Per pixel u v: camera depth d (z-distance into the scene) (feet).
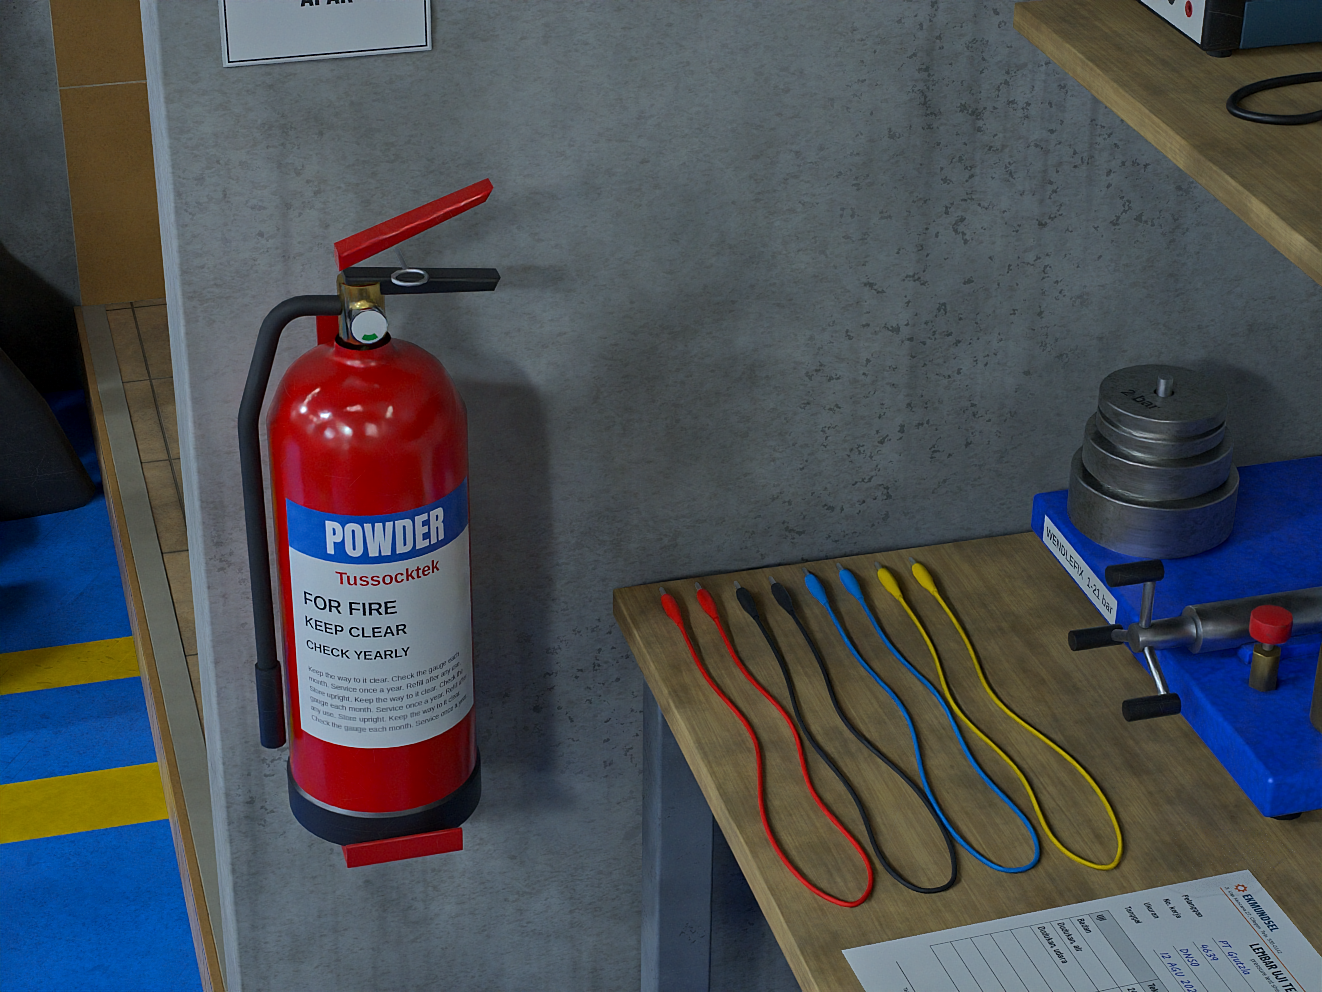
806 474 7.102
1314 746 6.046
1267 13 5.982
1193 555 6.797
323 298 6.111
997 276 6.966
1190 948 5.662
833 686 6.546
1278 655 6.201
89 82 12.584
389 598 6.275
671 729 6.502
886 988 5.538
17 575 11.750
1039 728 6.392
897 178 6.745
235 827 7.147
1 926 9.589
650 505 7.014
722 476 7.032
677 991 7.374
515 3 6.243
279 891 7.288
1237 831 6.033
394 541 6.204
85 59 12.526
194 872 9.127
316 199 6.343
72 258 13.009
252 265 6.380
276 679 6.510
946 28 6.580
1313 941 5.689
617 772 7.407
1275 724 6.123
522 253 6.560
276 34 6.110
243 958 7.364
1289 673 6.313
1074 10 6.322
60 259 12.994
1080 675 6.599
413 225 6.054
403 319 6.558
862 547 7.266
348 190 6.355
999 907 5.782
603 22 6.326
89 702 10.869
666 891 7.191
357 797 6.555
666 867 7.151
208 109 6.163
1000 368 7.108
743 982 7.909
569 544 7.004
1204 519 6.725
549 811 7.408
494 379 6.707
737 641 6.724
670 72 6.435
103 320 12.980
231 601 6.809
